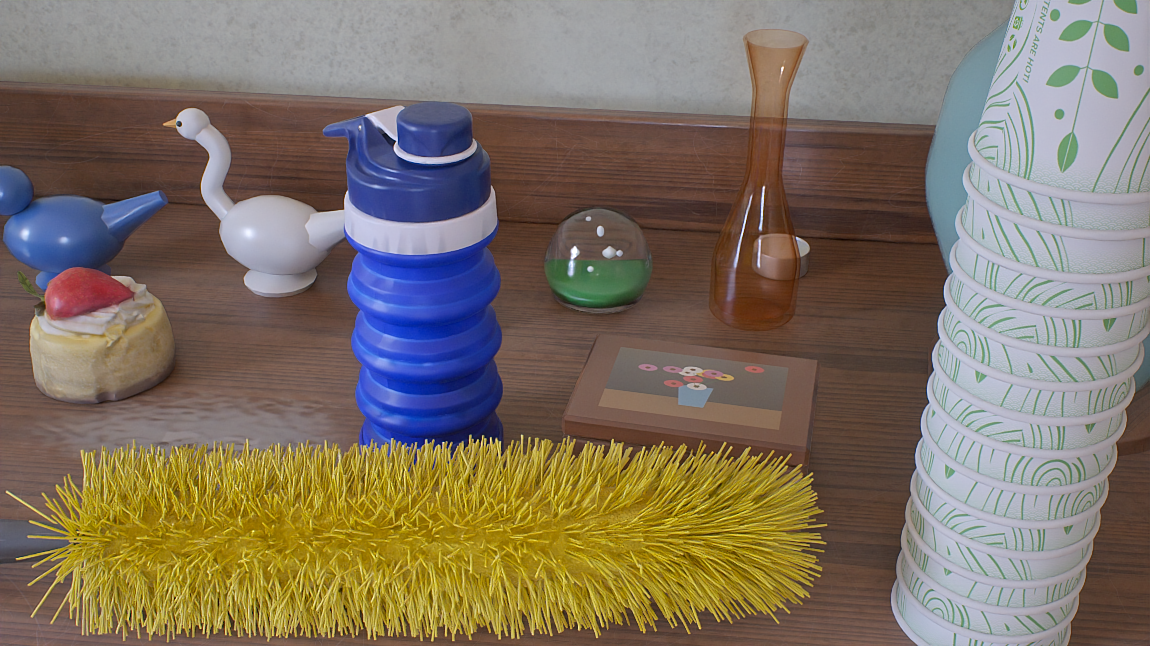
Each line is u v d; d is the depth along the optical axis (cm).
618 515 56.0
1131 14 45.0
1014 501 54.5
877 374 80.3
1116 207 47.9
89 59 100.8
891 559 65.5
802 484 55.7
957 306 53.3
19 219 85.4
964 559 56.8
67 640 61.0
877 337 84.1
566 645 60.0
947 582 57.8
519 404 76.9
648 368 69.5
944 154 71.0
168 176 98.5
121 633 60.9
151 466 60.1
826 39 94.7
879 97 96.4
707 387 68.0
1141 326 51.7
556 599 57.6
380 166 61.4
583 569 56.2
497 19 96.3
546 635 60.5
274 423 74.8
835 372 80.4
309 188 97.9
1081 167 47.3
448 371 65.5
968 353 53.1
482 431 69.8
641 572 53.5
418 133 60.3
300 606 57.1
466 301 64.4
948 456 55.5
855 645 60.2
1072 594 57.8
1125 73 45.8
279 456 59.7
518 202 96.9
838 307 87.4
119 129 97.0
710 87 97.3
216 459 60.8
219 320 84.8
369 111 94.5
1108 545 66.6
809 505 58.3
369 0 96.5
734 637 60.6
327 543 57.5
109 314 75.1
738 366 69.8
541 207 96.9
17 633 61.2
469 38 97.2
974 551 56.4
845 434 74.8
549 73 97.9
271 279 87.7
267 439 73.4
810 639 60.5
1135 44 45.4
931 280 90.9
